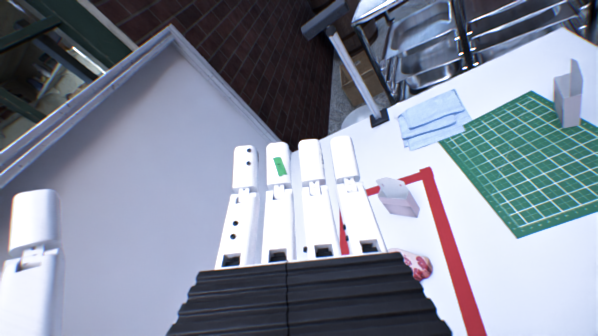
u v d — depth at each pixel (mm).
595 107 476
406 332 61
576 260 368
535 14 981
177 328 68
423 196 572
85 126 471
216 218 647
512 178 484
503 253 423
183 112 674
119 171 494
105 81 501
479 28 1089
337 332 62
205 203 635
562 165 448
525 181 467
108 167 480
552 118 508
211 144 719
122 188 488
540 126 512
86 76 1203
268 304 73
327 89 2717
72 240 402
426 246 502
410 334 60
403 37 1392
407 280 78
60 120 423
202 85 770
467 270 438
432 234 510
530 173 471
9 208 358
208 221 624
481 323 386
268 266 88
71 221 409
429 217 535
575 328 331
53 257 96
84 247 411
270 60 1829
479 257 440
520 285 387
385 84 1252
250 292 79
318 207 127
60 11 777
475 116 621
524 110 553
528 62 626
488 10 1008
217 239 629
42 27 730
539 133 505
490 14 1024
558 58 584
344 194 132
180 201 580
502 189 482
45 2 751
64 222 401
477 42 1152
